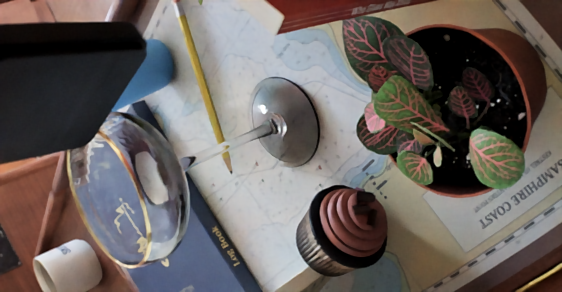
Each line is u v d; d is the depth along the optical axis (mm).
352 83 406
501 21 317
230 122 505
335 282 482
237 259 550
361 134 306
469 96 242
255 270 551
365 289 461
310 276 403
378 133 300
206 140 536
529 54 289
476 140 232
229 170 513
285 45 435
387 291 446
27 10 2243
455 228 386
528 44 302
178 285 619
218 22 475
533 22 304
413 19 357
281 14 191
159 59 506
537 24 302
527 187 339
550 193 329
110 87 107
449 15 339
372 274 451
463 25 335
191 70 518
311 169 459
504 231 360
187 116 543
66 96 98
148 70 496
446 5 338
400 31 258
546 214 335
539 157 328
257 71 463
